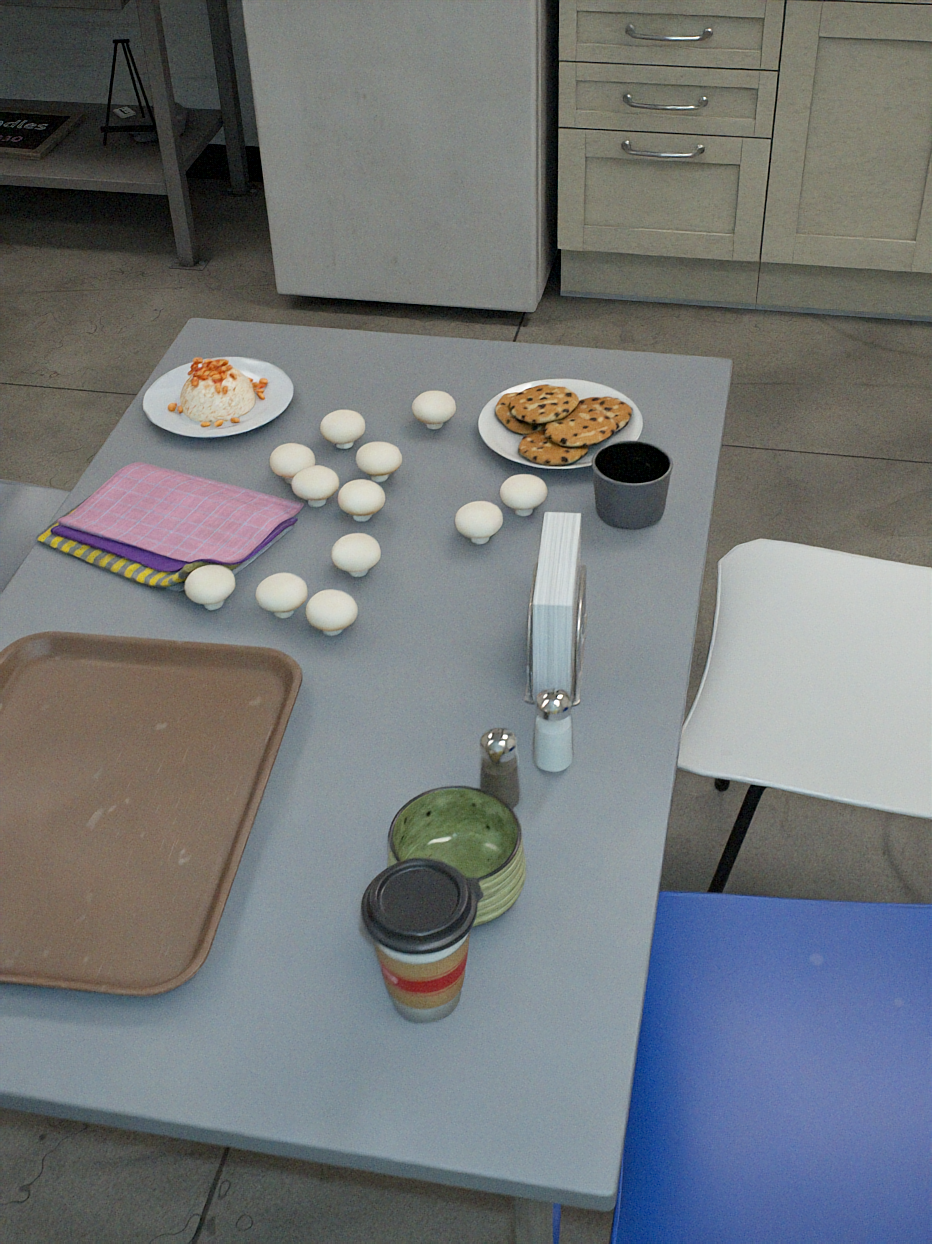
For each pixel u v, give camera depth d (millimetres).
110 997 1266
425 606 1642
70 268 3850
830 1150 1449
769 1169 1431
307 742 1488
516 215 3373
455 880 1191
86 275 3818
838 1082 1506
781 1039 1541
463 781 1442
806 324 3528
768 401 3283
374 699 1532
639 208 3429
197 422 1921
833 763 1817
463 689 1540
